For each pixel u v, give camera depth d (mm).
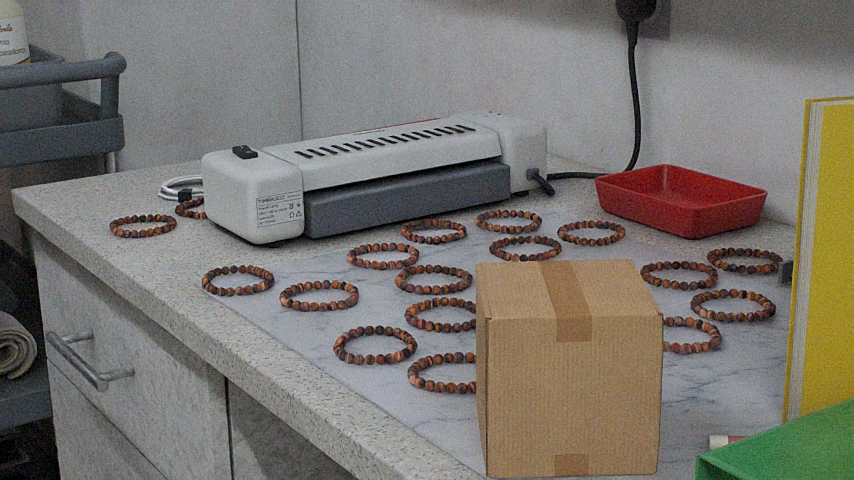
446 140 1312
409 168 1283
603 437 752
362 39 1906
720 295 1051
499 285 782
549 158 1541
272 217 1197
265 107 2071
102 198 1399
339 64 1979
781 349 946
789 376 815
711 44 1312
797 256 790
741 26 1273
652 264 1116
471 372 914
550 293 765
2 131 1625
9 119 1626
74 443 1479
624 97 1438
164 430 1196
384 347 963
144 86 1947
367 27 1888
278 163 1213
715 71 1314
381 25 1853
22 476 2221
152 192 1420
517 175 1353
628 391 744
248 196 1186
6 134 1618
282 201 1199
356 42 1923
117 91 1682
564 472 759
